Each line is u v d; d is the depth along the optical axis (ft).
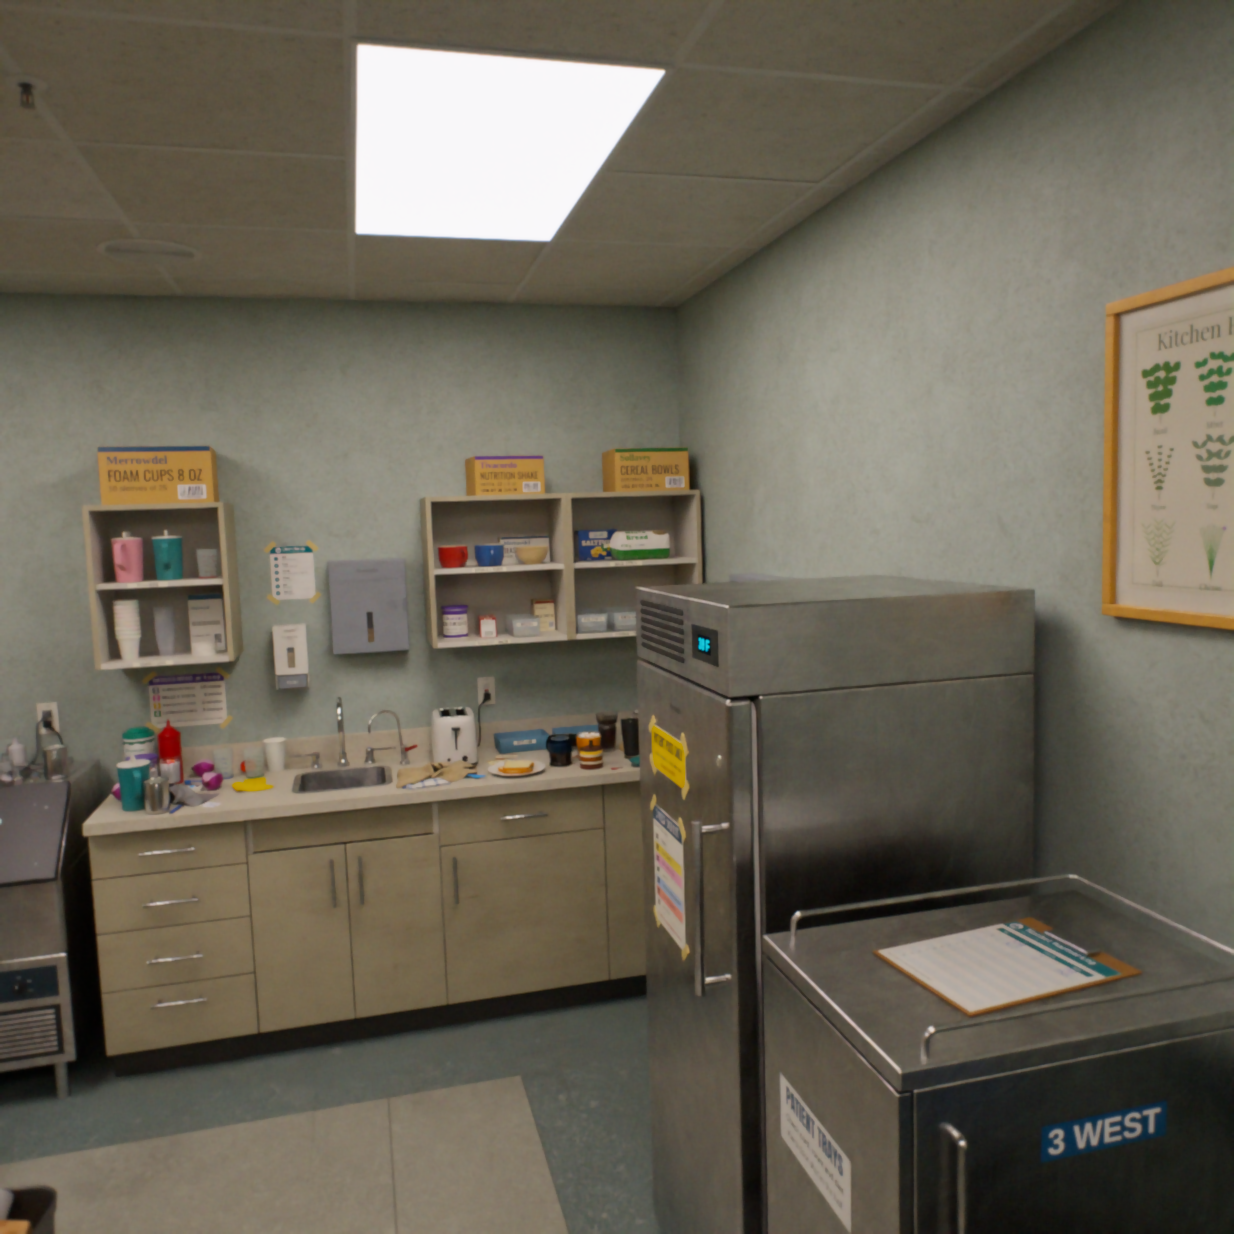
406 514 13.008
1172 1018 4.480
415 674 13.208
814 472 9.891
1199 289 5.250
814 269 9.650
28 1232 6.494
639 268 11.522
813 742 6.192
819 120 7.352
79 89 6.439
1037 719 6.821
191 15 5.564
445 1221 8.610
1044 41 6.218
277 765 12.466
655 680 7.465
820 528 9.832
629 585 13.780
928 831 6.454
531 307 13.196
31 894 10.330
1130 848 6.051
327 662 12.909
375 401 12.793
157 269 10.875
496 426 13.208
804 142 7.780
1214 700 5.394
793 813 6.198
